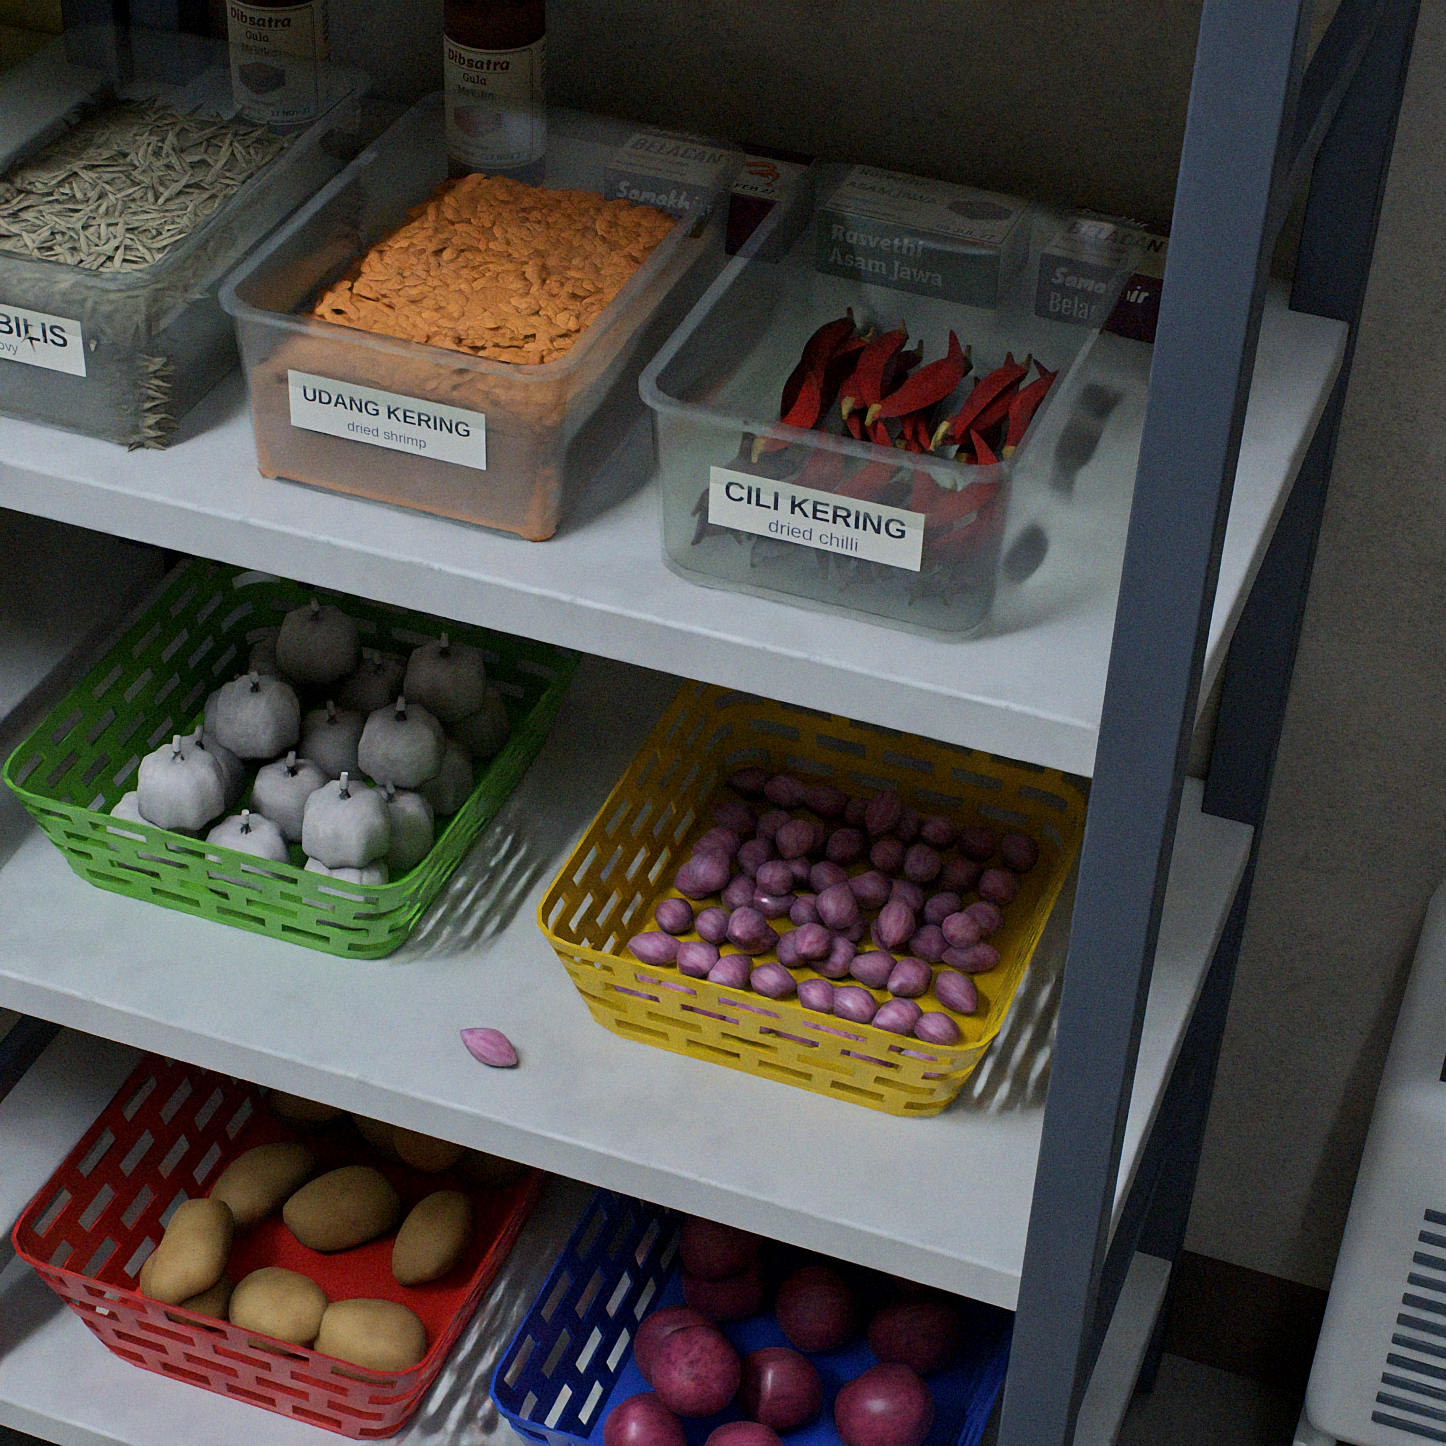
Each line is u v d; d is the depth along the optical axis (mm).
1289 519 1638
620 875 1649
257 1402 1868
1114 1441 1892
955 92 1610
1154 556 1195
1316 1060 1912
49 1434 1878
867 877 1679
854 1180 1518
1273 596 1670
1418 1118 1558
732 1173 1519
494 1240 1993
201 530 1381
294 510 1374
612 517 1378
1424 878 1798
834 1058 1532
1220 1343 2094
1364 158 1501
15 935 1649
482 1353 1917
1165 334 1136
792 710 1846
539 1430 1724
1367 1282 1636
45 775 1678
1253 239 1100
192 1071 2005
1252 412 1477
